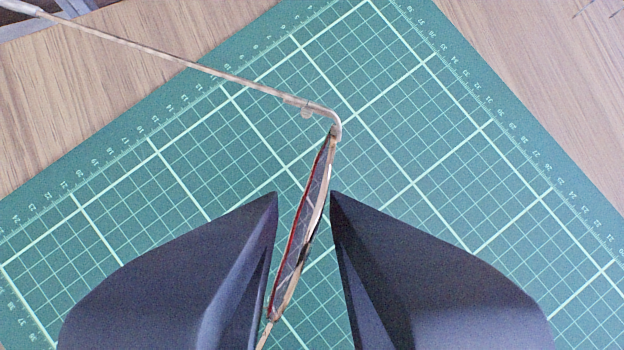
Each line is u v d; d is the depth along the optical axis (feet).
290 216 0.912
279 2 0.984
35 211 0.900
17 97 0.944
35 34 0.967
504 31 0.997
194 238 0.338
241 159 0.928
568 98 0.976
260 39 0.970
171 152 0.926
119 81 0.955
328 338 0.877
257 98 0.949
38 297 0.875
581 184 0.939
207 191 0.916
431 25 0.986
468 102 0.960
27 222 0.897
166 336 0.230
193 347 0.228
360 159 0.935
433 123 0.951
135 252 0.893
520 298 0.246
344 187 0.925
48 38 0.966
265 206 0.419
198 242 0.331
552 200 0.932
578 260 0.914
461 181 0.933
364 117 0.949
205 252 0.314
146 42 0.970
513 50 0.990
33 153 0.926
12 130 0.932
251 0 0.992
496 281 0.265
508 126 0.954
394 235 0.341
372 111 0.952
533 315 0.235
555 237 0.920
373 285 0.307
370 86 0.960
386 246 0.322
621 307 0.902
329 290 0.892
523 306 0.239
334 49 0.971
